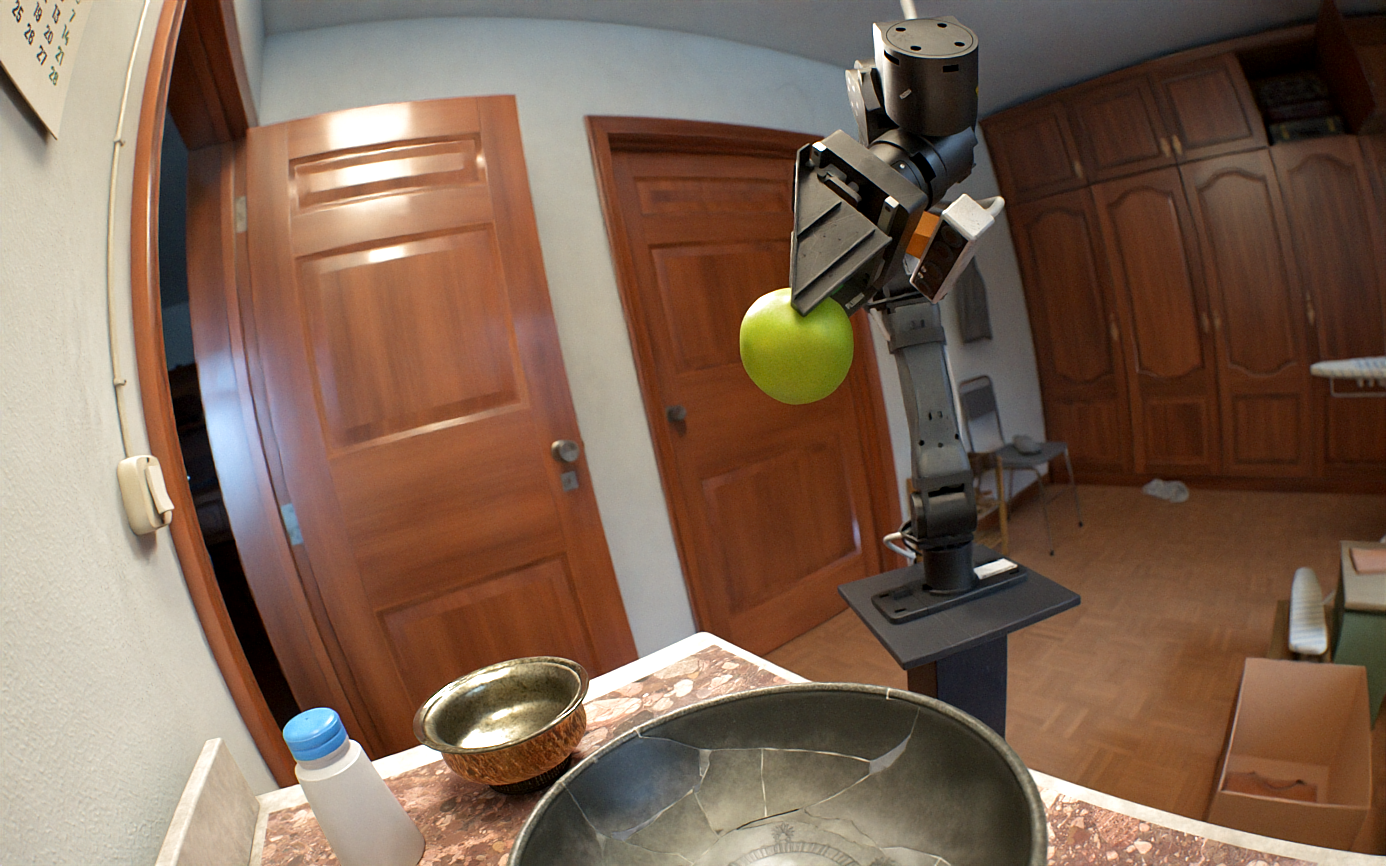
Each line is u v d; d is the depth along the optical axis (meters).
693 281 1.972
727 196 2.048
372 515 1.132
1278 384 1.893
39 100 0.125
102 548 0.248
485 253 1.258
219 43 0.595
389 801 0.263
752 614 2.117
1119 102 2.176
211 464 2.849
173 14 0.311
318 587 1.096
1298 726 0.693
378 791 0.258
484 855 0.268
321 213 1.037
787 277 2.203
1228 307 2.055
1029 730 1.298
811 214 0.301
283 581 1.050
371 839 0.239
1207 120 1.787
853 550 2.421
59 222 0.200
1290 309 1.740
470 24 1.403
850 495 2.398
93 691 0.182
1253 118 1.551
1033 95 2.651
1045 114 2.588
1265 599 1.321
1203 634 1.341
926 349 0.573
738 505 2.082
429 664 1.196
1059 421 3.168
